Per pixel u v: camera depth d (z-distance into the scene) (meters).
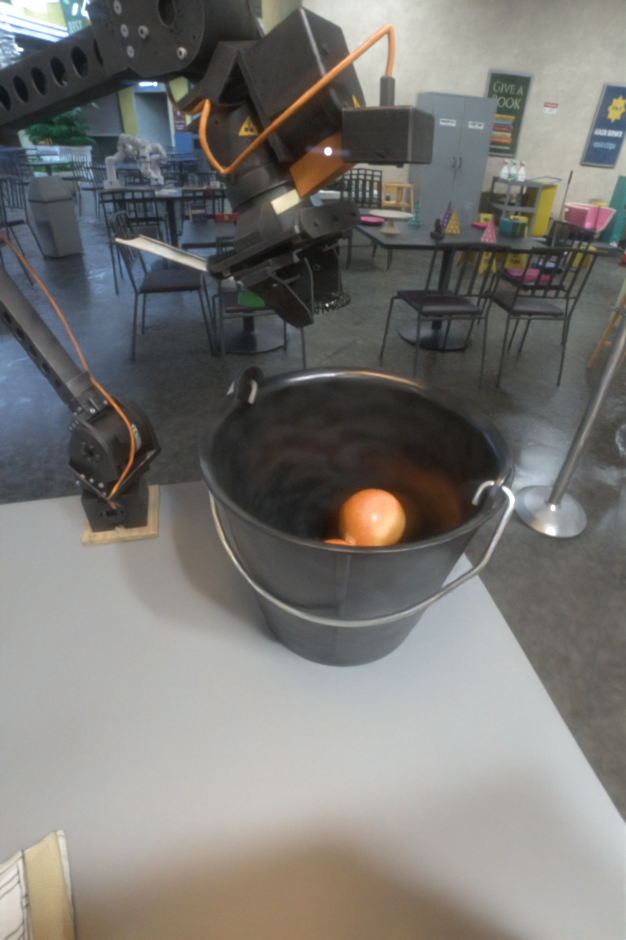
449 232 2.945
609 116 5.962
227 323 3.437
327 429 0.611
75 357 2.937
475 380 2.862
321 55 0.255
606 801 0.427
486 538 1.795
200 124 0.289
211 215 4.807
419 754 0.466
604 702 1.262
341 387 0.585
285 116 0.265
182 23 0.272
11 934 0.331
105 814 0.407
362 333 3.369
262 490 0.591
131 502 0.667
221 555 0.680
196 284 2.735
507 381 2.879
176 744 0.464
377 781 0.444
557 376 2.988
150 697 0.504
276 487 0.613
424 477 0.595
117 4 0.283
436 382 2.811
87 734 0.465
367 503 0.587
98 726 0.473
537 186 5.824
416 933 0.350
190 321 3.457
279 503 0.627
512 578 1.639
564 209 6.260
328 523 0.688
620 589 1.599
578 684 1.309
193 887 0.368
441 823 0.413
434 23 4.943
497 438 0.475
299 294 0.350
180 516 0.739
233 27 0.290
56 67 0.371
